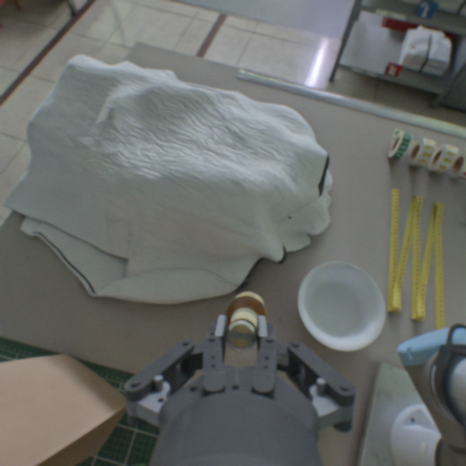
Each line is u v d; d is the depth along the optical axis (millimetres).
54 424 333
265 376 161
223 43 2182
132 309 562
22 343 531
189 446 102
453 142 737
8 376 362
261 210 511
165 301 531
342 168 698
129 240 570
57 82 653
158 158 520
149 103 571
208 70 817
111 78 605
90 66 634
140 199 508
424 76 1893
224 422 108
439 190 681
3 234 615
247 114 600
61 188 647
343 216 649
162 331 547
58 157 623
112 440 477
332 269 562
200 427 109
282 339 547
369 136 738
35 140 638
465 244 629
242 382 169
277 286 585
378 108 774
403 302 578
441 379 302
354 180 686
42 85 1979
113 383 510
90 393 444
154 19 2275
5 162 1732
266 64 2104
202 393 159
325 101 781
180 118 568
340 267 558
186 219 513
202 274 542
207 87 788
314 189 581
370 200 666
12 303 561
